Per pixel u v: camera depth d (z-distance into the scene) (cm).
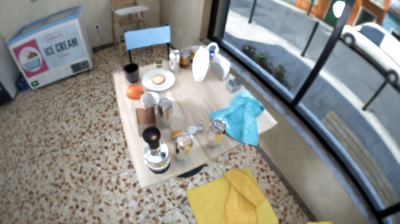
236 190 74.4
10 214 58.4
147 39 125.1
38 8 141.5
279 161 118.1
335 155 78.0
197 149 62.2
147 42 126.8
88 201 95.3
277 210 102.2
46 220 72.2
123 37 257.6
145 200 104.8
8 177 81.7
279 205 105.2
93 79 194.3
